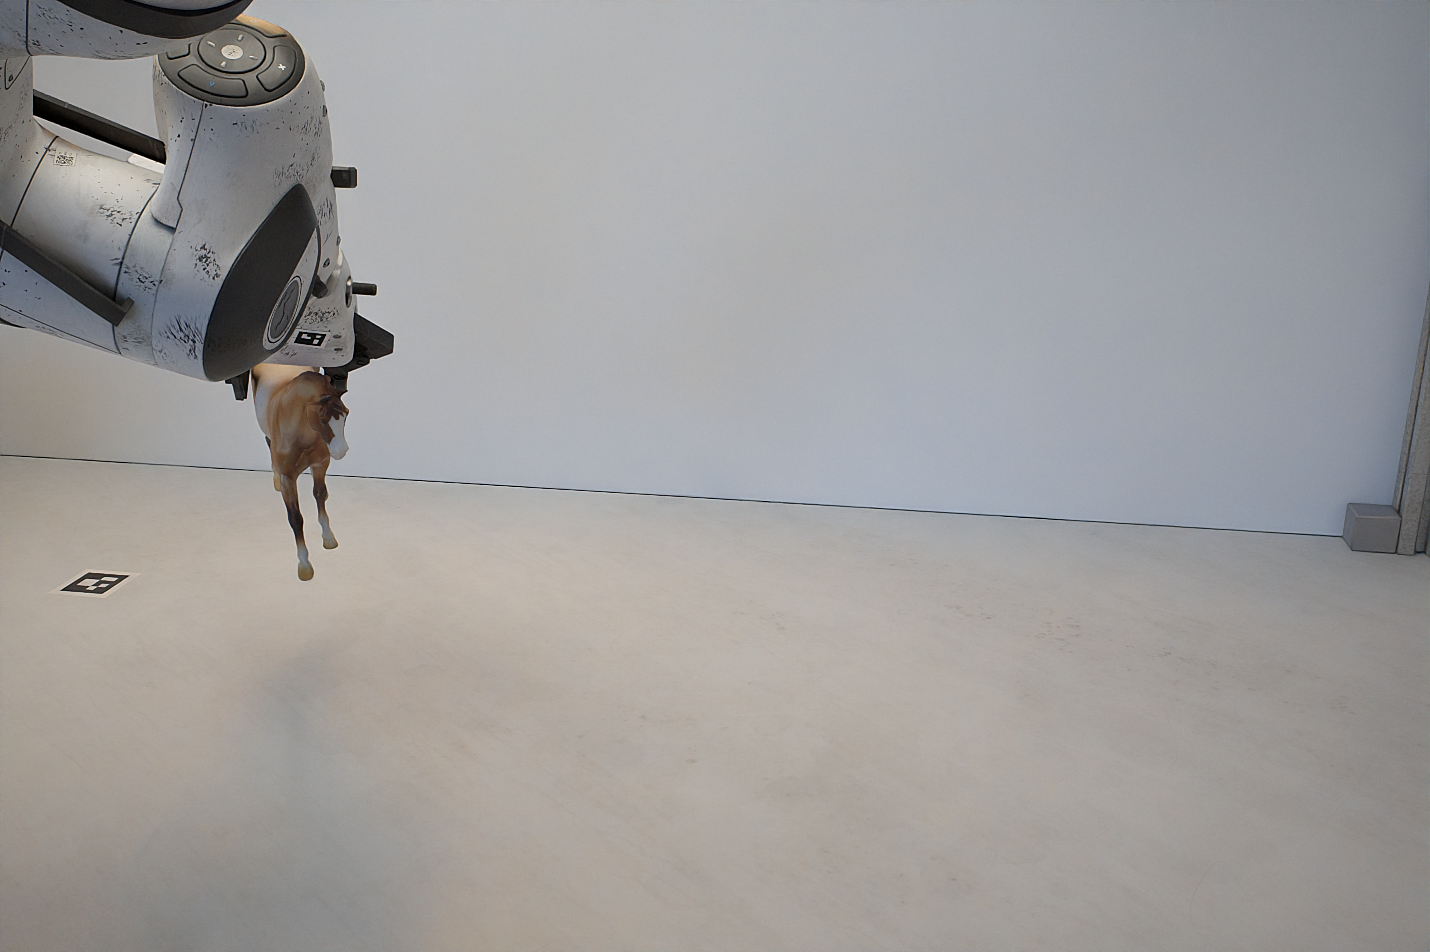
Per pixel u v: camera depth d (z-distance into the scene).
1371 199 1.221
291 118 0.682
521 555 1.293
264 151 0.678
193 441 1.537
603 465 1.449
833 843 0.847
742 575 1.244
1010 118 1.258
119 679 1.060
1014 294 1.309
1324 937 0.760
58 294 0.665
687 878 0.815
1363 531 1.280
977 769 0.928
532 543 1.321
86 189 0.665
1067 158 1.260
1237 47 1.202
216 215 0.667
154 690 1.043
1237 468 1.322
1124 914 0.780
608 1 1.293
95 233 0.658
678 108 1.313
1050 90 1.243
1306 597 1.190
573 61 1.318
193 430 1.532
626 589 1.216
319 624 1.152
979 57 1.246
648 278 1.374
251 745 0.964
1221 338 1.285
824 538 1.328
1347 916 0.777
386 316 1.442
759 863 0.828
